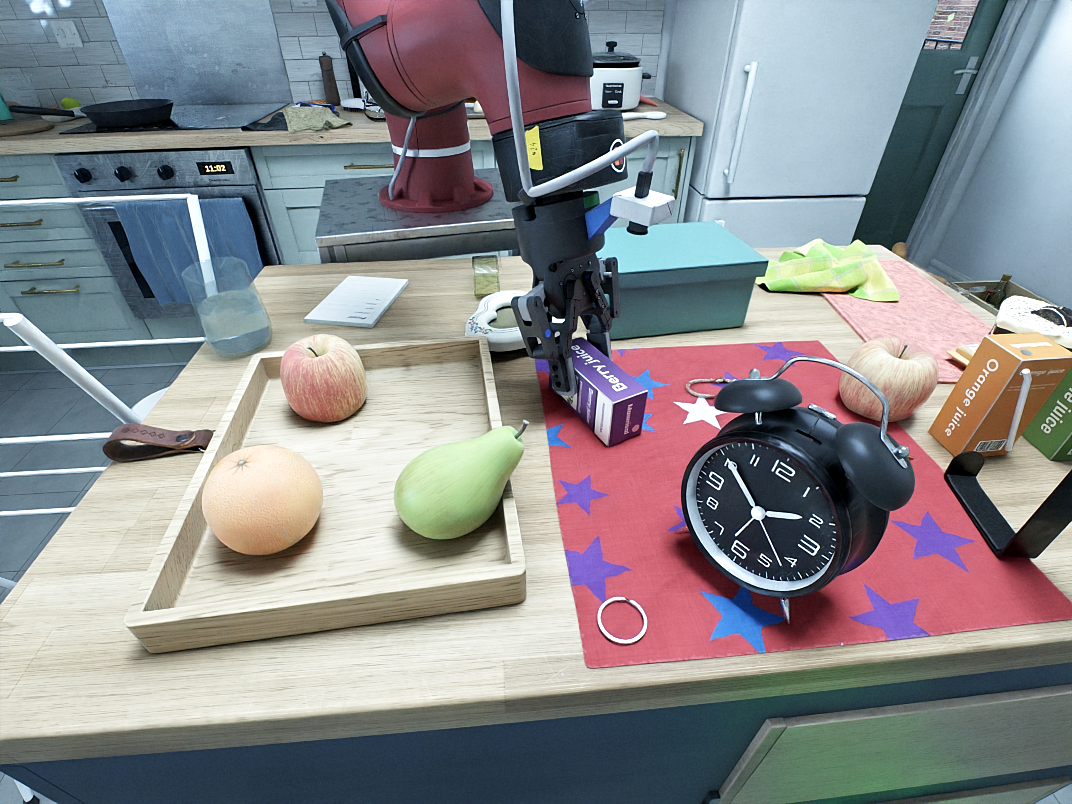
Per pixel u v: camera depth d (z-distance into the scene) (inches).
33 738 11.28
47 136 63.91
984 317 26.23
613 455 18.21
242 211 67.37
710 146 69.55
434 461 13.97
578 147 14.80
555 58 14.31
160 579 12.93
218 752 12.49
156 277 71.77
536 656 12.66
